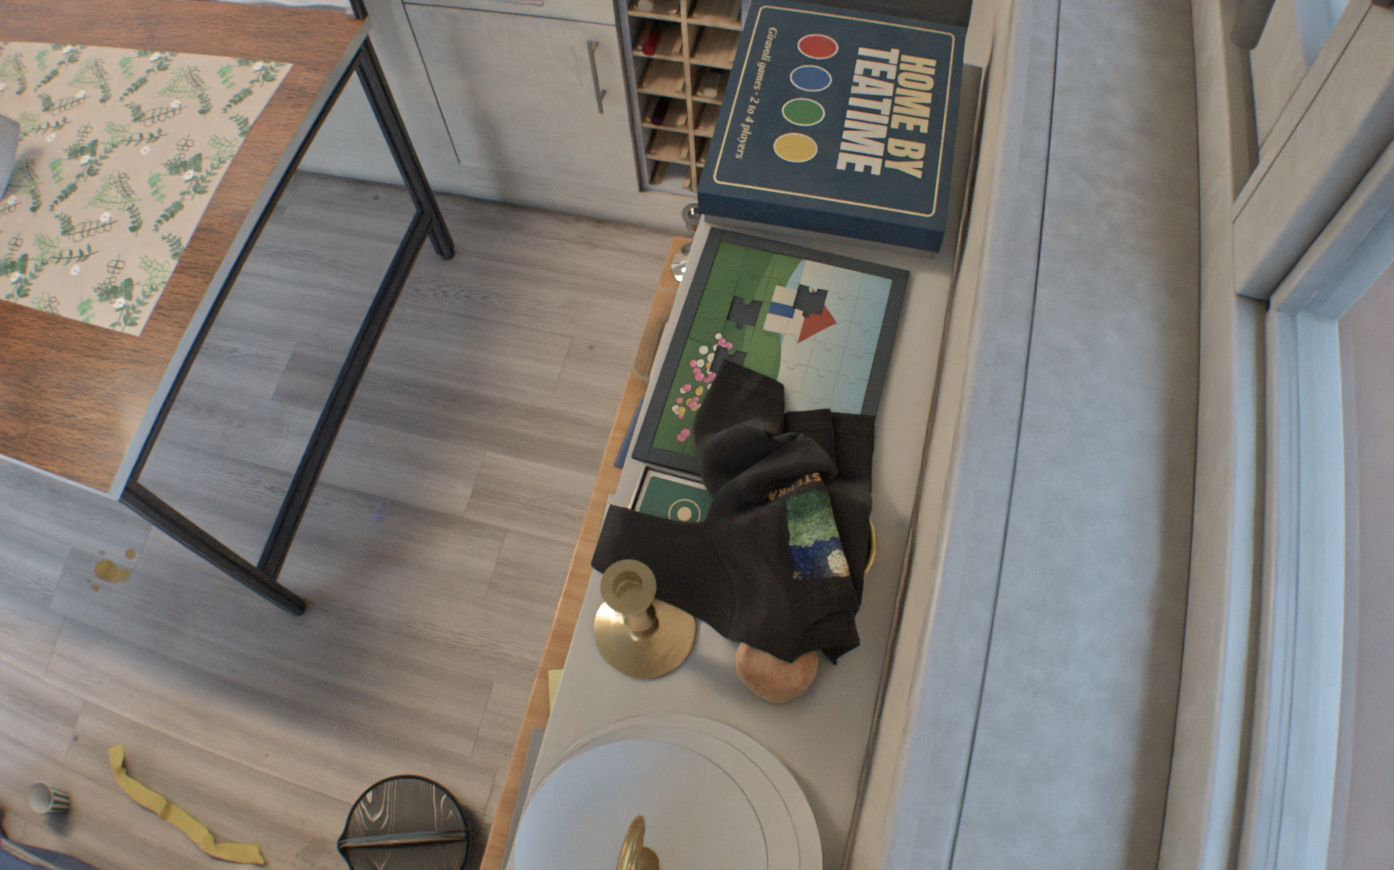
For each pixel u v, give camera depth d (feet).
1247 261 1.464
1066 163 1.798
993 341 1.640
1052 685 1.401
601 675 2.788
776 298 3.277
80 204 5.580
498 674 7.107
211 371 8.210
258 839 6.577
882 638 2.820
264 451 7.881
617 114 7.403
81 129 5.861
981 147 3.339
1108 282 1.687
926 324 3.247
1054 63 1.917
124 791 6.680
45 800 6.518
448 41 7.031
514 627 7.254
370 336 7.481
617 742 1.917
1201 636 1.356
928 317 3.258
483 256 8.633
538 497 7.682
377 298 7.625
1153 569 1.470
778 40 3.548
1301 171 1.294
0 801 6.597
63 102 5.977
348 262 8.647
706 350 3.200
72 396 5.002
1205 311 1.629
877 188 3.252
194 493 7.730
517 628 7.251
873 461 3.049
